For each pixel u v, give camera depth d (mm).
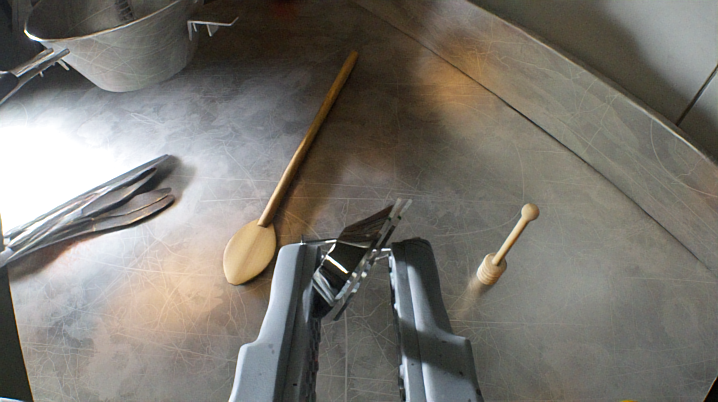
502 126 459
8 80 266
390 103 483
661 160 340
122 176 400
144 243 366
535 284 337
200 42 578
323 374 295
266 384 70
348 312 326
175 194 401
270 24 603
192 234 372
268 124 462
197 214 386
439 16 502
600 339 304
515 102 471
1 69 1379
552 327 313
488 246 362
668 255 350
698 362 283
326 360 302
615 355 295
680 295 323
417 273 94
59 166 429
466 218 381
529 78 434
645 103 340
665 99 330
